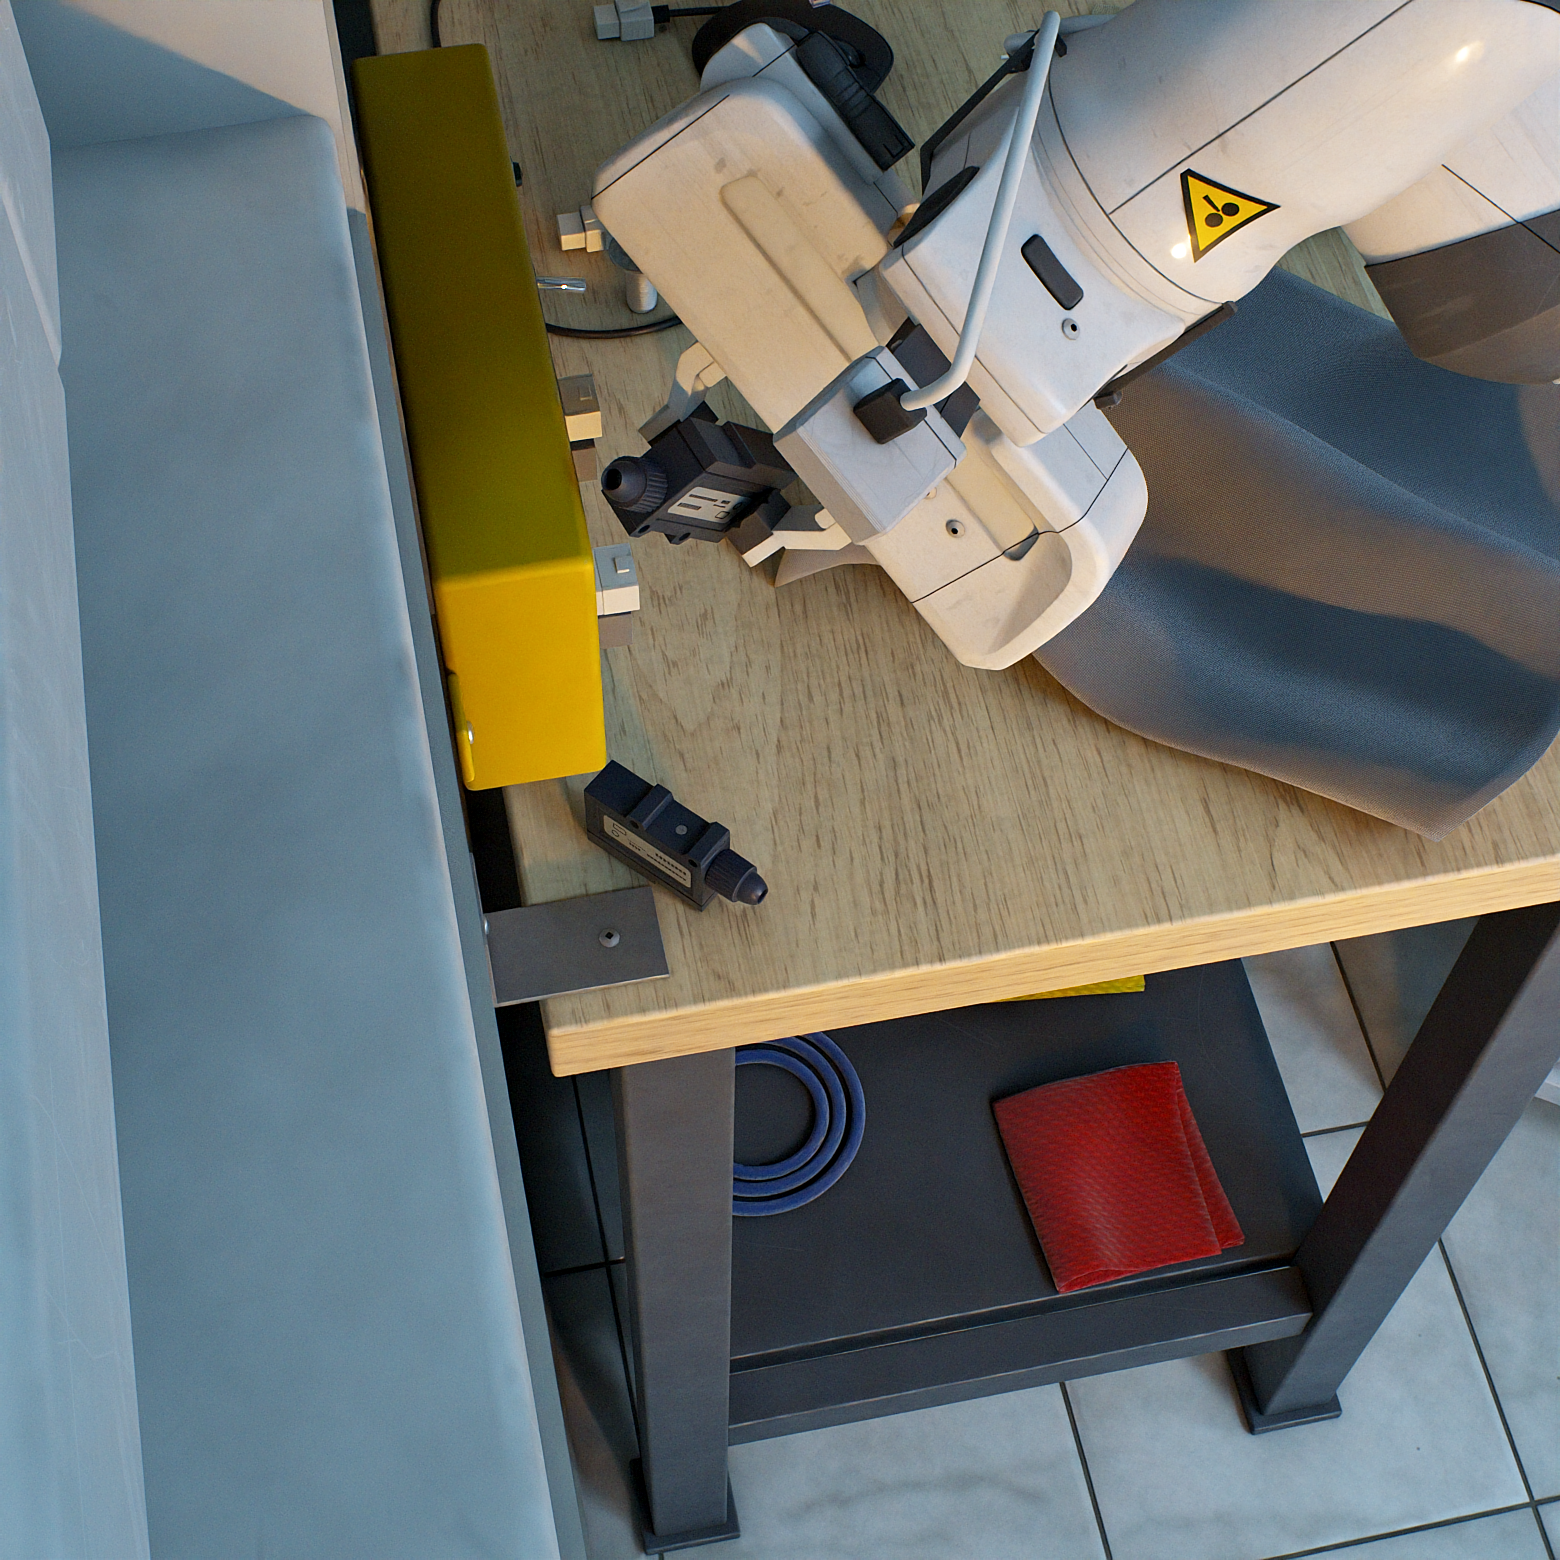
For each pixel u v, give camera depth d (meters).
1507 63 0.608
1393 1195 1.383
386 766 0.428
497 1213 0.388
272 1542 0.357
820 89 0.716
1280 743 0.977
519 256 0.819
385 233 0.824
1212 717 0.993
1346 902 0.976
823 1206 1.594
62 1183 0.298
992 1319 1.575
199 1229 0.383
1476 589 0.978
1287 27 0.614
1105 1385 1.739
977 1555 1.675
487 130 0.850
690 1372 1.389
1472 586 0.978
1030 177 0.662
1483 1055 1.226
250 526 0.455
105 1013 0.353
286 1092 0.395
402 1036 0.401
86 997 0.338
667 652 1.028
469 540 0.756
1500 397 1.075
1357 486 1.001
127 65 0.492
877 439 0.615
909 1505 1.692
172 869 0.416
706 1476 1.566
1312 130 0.624
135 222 0.496
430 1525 0.359
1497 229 0.698
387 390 0.513
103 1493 0.290
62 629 0.371
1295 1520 1.689
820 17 1.194
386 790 0.425
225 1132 0.391
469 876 0.452
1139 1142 1.612
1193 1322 1.556
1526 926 1.148
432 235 0.823
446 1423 0.367
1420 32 0.602
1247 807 0.992
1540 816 0.991
